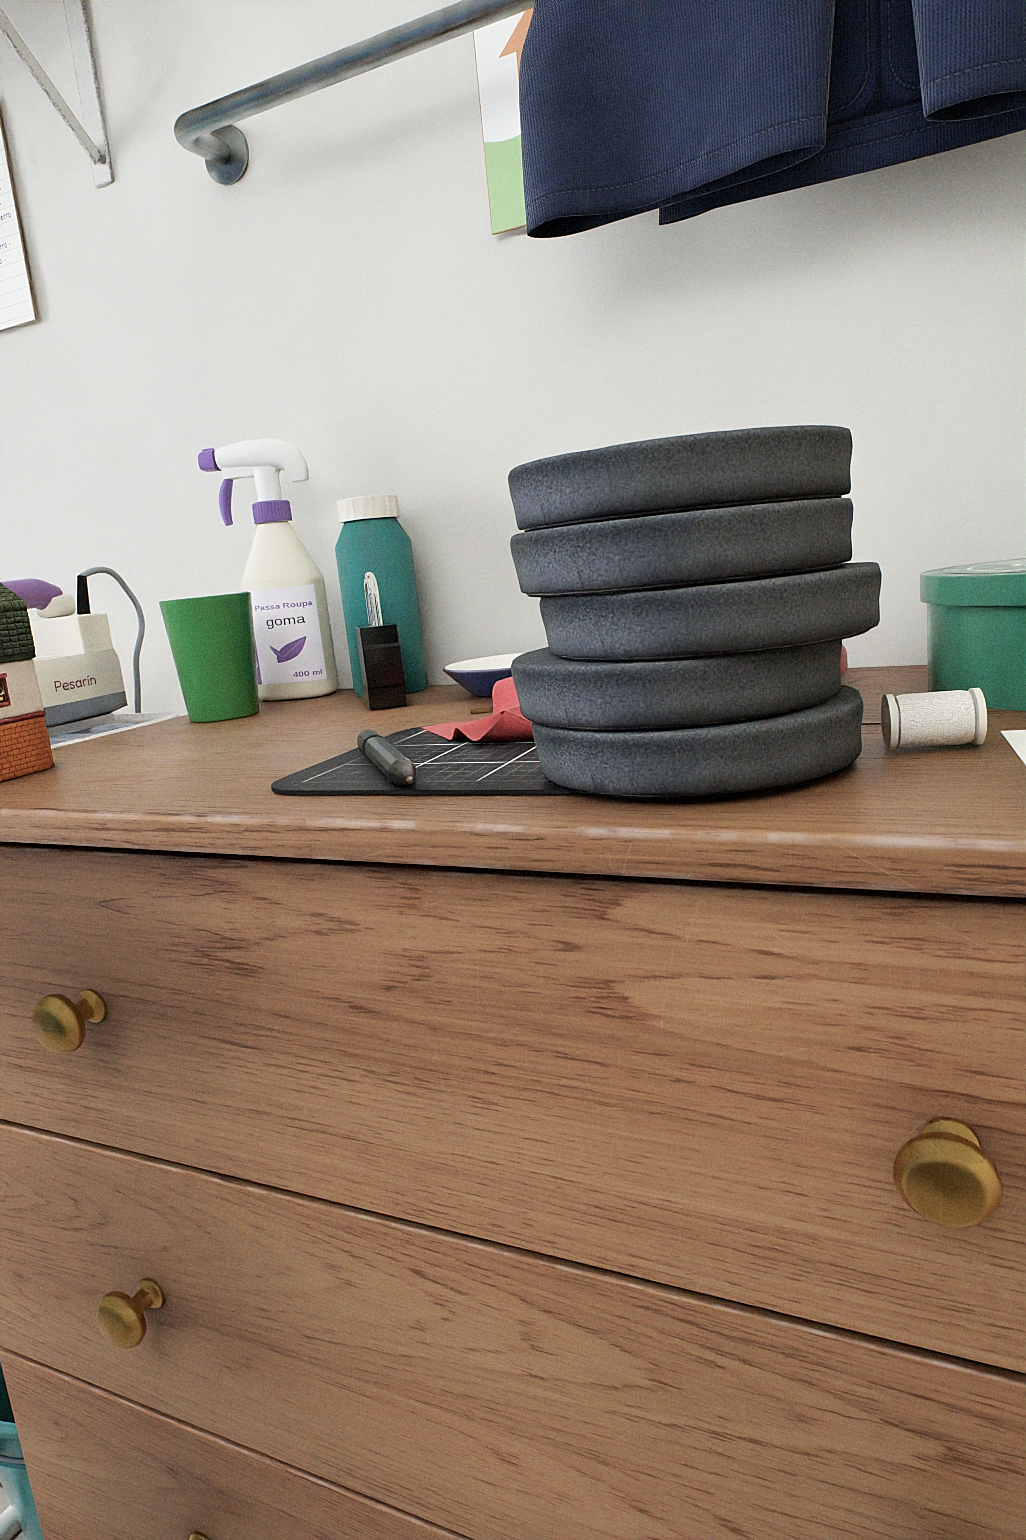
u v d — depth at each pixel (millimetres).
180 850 487
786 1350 411
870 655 735
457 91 775
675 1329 433
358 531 826
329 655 900
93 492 1041
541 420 806
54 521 1076
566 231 692
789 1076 382
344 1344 533
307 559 884
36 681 646
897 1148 369
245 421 935
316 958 478
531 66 660
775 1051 382
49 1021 531
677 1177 415
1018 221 634
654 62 634
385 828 426
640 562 378
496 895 423
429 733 622
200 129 805
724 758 388
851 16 606
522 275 785
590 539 384
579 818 398
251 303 902
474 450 838
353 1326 527
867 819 356
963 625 540
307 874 468
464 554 865
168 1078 548
